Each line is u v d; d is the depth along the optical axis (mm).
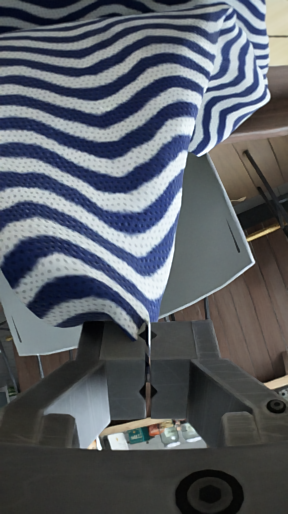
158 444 4429
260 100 241
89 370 80
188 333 91
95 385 82
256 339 2072
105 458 50
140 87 128
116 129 121
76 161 113
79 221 102
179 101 128
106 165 116
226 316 2175
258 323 2086
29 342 647
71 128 118
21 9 159
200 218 538
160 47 136
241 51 203
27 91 121
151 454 51
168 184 121
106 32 141
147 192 117
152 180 118
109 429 2199
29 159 107
